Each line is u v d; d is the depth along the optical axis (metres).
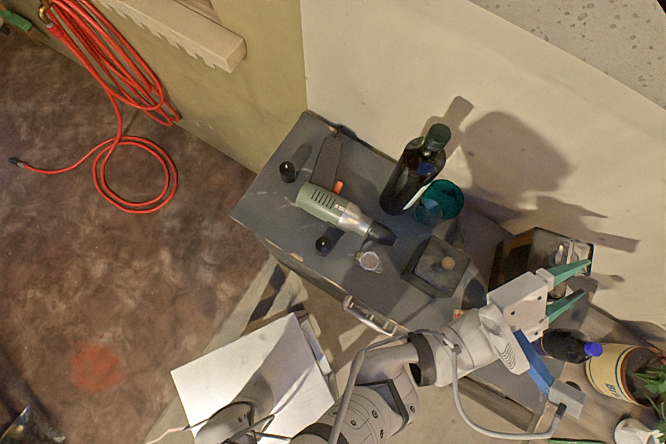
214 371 0.878
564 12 0.294
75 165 1.765
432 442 1.489
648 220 0.512
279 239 0.758
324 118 0.840
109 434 1.488
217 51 0.718
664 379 0.580
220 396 0.864
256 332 0.901
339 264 0.746
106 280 1.644
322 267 0.744
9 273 1.648
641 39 0.273
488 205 0.751
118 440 1.483
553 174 0.551
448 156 0.680
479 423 1.507
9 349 1.566
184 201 1.737
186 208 1.729
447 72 0.498
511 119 0.504
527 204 0.664
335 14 0.524
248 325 1.600
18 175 1.766
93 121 1.840
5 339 1.576
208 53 0.728
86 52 1.595
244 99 1.019
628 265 0.638
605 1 0.266
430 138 0.469
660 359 0.715
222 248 1.683
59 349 1.569
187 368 0.879
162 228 1.704
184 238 1.693
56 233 1.696
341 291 0.920
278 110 0.951
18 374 1.541
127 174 1.769
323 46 0.607
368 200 0.779
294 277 1.653
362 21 0.506
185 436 1.489
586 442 0.767
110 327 1.593
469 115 0.548
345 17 0.518
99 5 1.012
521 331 0.459
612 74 0.314
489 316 0.422
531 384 0.691
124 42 1.133
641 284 0.664
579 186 0.539
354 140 0.813
